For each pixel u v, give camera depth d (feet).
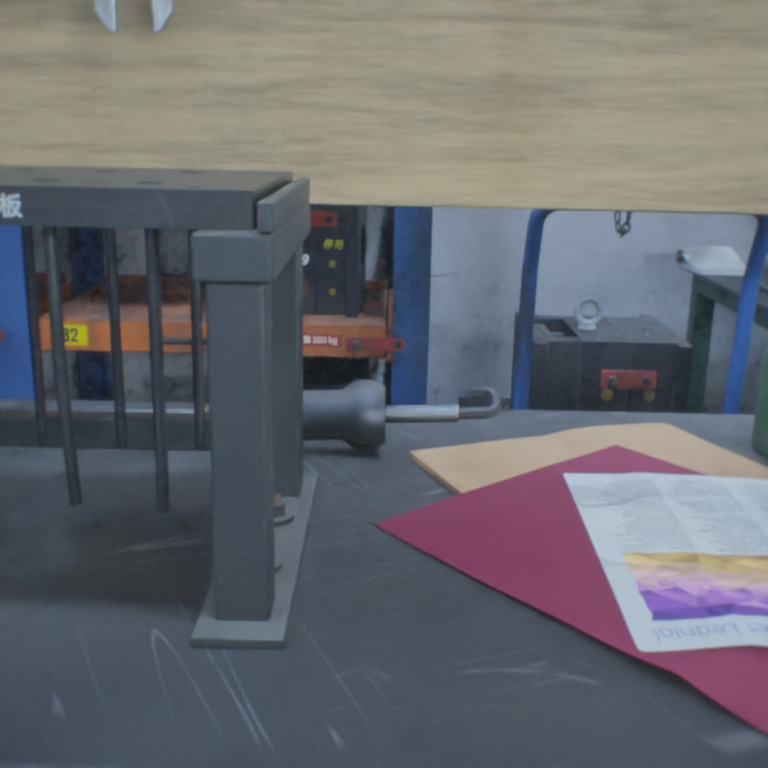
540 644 1.375
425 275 6.874
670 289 8.874
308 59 2.176
